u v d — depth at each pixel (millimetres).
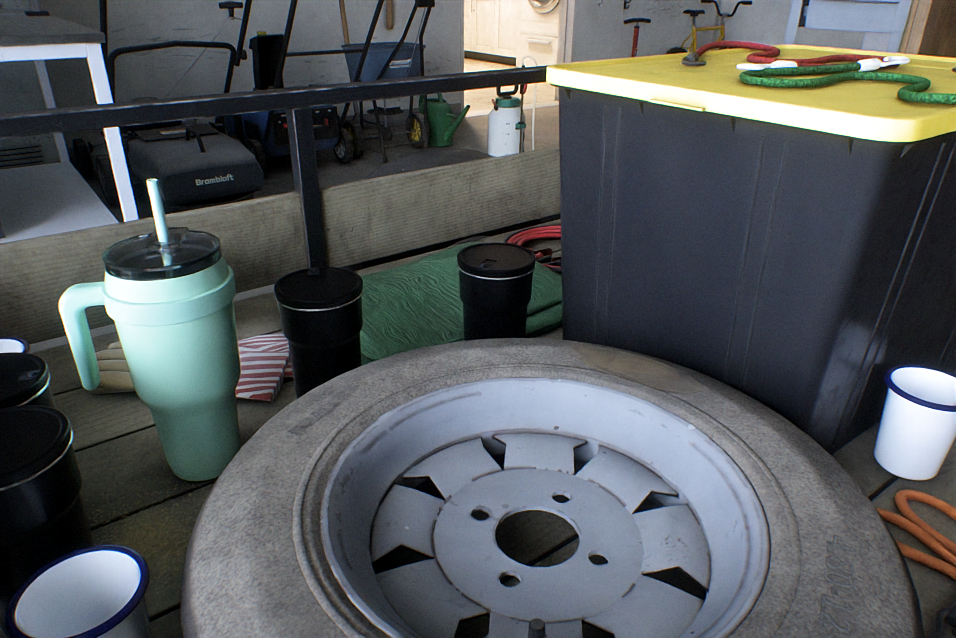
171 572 590
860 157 527
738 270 647
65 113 843
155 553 609
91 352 642
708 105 603
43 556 489
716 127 618
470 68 7356
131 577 483
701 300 693
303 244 1111
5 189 2367
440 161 1349
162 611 555
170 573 589
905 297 670
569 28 5191
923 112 541
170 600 564
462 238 1388
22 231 1990
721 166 626
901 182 549
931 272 686
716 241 656
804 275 594
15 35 1495
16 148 2988
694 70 780
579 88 717
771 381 656
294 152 1053
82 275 928
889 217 563
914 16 2267
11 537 467
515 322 805
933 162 572
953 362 890
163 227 617
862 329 633
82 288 611
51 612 470
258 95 975
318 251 1125
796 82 646
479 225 1322
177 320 593
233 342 656
